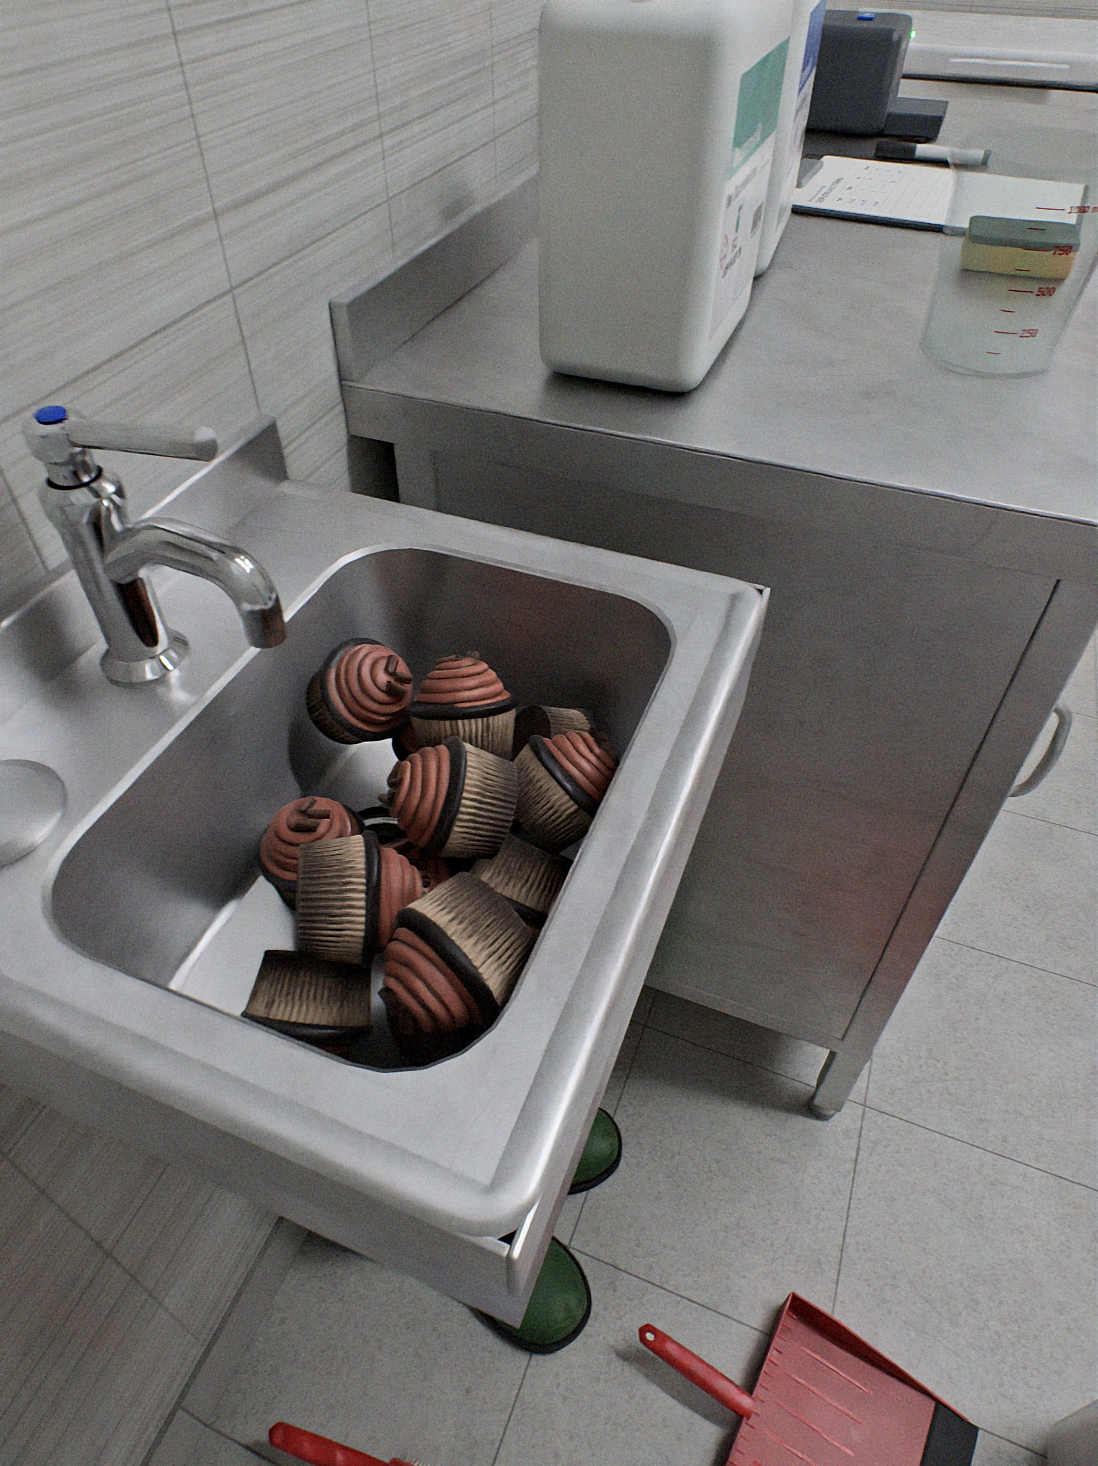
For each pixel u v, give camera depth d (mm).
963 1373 1006
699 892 989
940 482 604
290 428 671
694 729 478
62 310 468
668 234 612
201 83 512
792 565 687
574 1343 1026
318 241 645
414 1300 1056
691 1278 1071
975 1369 1008
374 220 701
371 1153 327
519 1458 954
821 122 1234
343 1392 995
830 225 979
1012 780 737
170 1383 888
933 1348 1022
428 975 387
